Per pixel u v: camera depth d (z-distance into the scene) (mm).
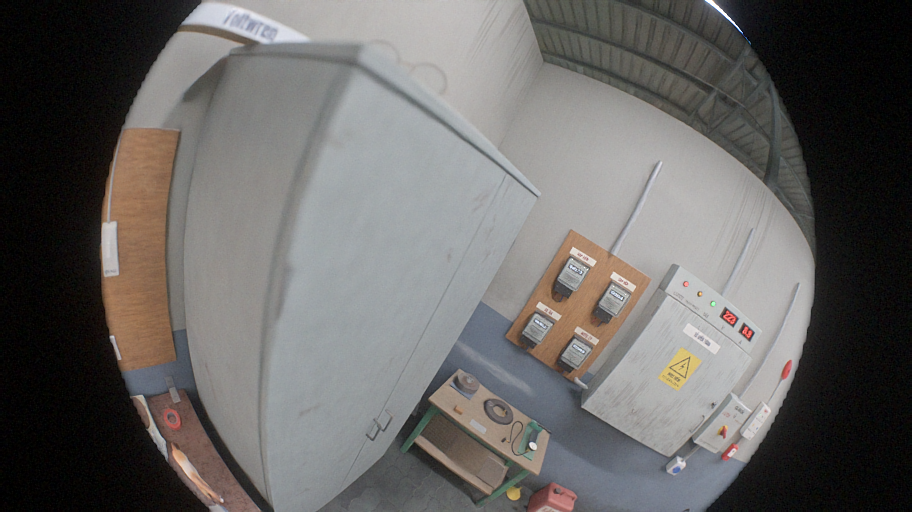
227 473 398
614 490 1316
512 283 1589
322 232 239
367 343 439
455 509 1278
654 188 1218
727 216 1038
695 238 1135
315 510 844
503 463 1571
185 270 433
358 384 499
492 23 873
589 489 1398
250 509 345
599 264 1356
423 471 1475
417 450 1617
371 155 239
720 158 1025
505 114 1405
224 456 615
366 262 323
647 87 3980
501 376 1648
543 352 1510
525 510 1398
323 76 186
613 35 3043
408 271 429
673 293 1109
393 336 520
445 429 1680
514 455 1216
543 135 1452
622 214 1305
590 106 1322
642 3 1926
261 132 233
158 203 332
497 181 538
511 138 1532
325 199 222
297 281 240
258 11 308
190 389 553
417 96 236
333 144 198
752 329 888
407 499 1237
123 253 269
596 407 1229
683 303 1086
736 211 1008
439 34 727
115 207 217
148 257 343
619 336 1339
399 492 1263
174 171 350
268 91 229
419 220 375
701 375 981
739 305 1015
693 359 1007
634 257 1290
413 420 1853
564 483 1479
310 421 402
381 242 328
